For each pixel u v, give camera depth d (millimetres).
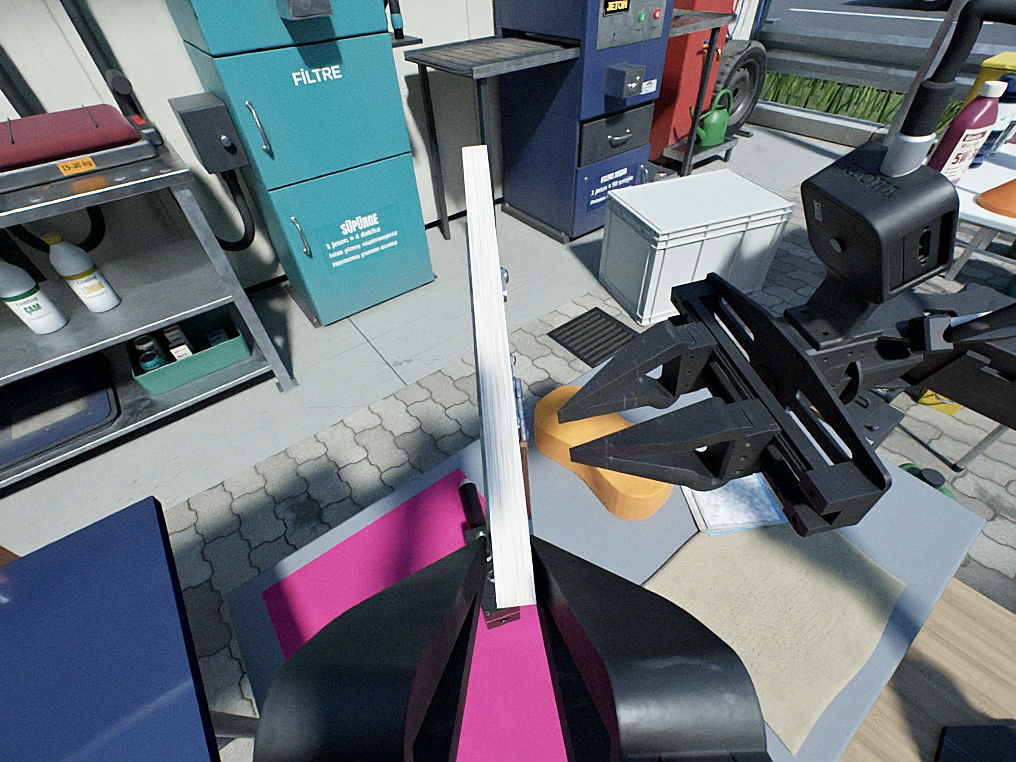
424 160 2321
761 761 58
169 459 1506
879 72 2982
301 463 1474
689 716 59
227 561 1249
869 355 229
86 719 325
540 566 114
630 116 2158
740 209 1716
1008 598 1107
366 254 1906
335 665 64
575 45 1963
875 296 181
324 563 600
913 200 152
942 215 156
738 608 540
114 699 334
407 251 2019
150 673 346
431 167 2365
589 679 72
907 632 517
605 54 1882
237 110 1388
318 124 1541
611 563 585
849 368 229
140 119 1326
